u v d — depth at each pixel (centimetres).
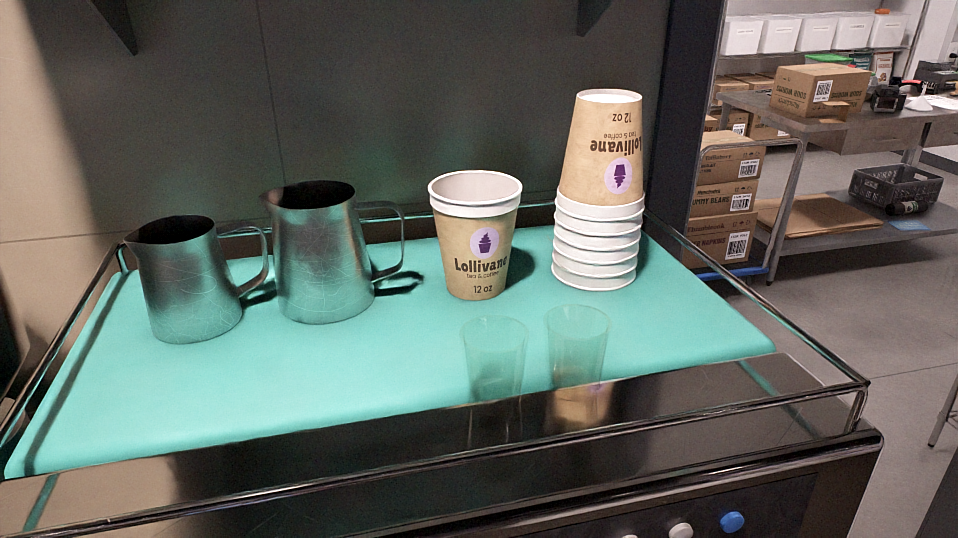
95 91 65.0
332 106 71.3
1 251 69.9
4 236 69.3
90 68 63.9
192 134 69.1
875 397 260.2
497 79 74.4
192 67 66.1
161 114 67.4
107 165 68.5
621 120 57.0
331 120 72.0
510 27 72.0
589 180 59.3
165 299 54.2
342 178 75.4
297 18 66.4
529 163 80.3
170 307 54.4
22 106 64.0
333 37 68.0
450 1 69.2
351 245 57.6
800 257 374.1
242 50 66.5
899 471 224.2
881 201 389.8
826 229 348.1
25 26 61.0
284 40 67.0
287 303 58.7
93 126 66.4
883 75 534.4
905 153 407.9
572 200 61.0
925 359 283.3
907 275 353.4
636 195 60.6
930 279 349.1
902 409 253.5
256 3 64.8
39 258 71.2
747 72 546.0
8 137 65.0
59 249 71.3
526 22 72.2
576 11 73.0
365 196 77.1
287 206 60.2
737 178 311.6
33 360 76.5
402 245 59.7
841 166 521.2
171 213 72.4
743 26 475.6
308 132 72.0
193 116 68.3
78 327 76.0
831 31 495.3
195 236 58.9
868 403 256.9
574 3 72.5
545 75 75.5
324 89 70.2
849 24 496.1
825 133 321.2
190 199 72.2
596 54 75.9
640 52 77.1
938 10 498.8
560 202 62.7
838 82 305.1
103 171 68.7
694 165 84.9
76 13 61.5
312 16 66.6
